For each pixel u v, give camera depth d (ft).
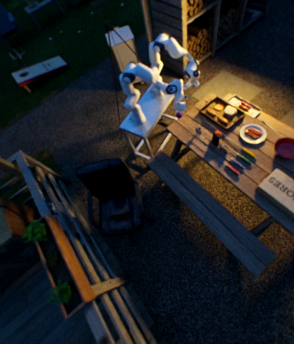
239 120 6.389
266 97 9.593
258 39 11.691
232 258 6.727
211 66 11.431
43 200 5.744
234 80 10.521
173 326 6.191
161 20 9.528
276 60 10.602
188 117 6.910
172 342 6.015
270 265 6.416
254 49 11.358
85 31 16.666
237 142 6.052
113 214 6.625
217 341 5.816
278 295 6.023
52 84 13.945
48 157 10.698
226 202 7.643
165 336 6.117
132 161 9.446
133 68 5.099
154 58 6.123
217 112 6.717
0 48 18.534
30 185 6.107
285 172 5.327
